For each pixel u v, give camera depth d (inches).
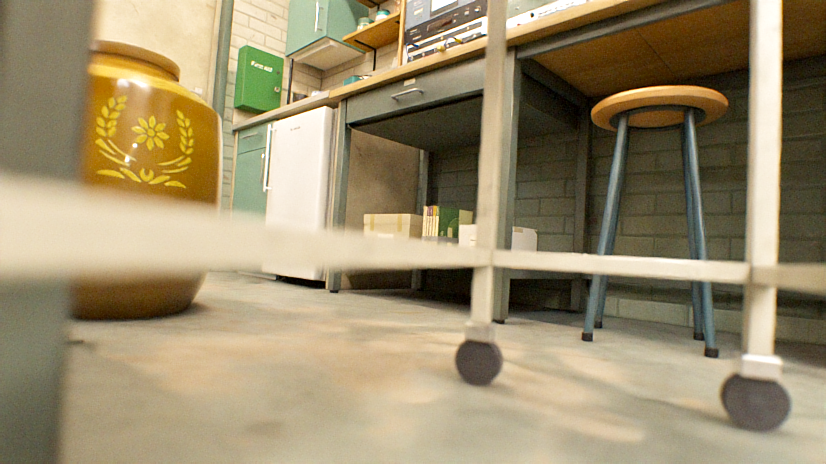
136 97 37.92
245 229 7.92
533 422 20.80
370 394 23.42
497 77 26.82
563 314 64.16
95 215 5.50
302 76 119.00
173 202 40.03
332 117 80.48
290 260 9.13
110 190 36.55
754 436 20.37
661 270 22.96
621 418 21.98
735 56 50.59
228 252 7.57
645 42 49.09
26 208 4.80
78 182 8.89
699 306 47.49
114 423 17.53
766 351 20.99
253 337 35.48
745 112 54.94
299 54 112.58
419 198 93.64
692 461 17.40
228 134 105.42
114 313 38.62
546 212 73.17
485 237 26.54
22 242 4.78
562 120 64.16
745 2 40.16
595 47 51.15
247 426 18.26
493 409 22.28
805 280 15.84
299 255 9.40
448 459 16.50
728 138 56.05
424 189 88.95
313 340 35.89
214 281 80.25
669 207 60.38
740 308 53.99
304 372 26.68
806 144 50.52
